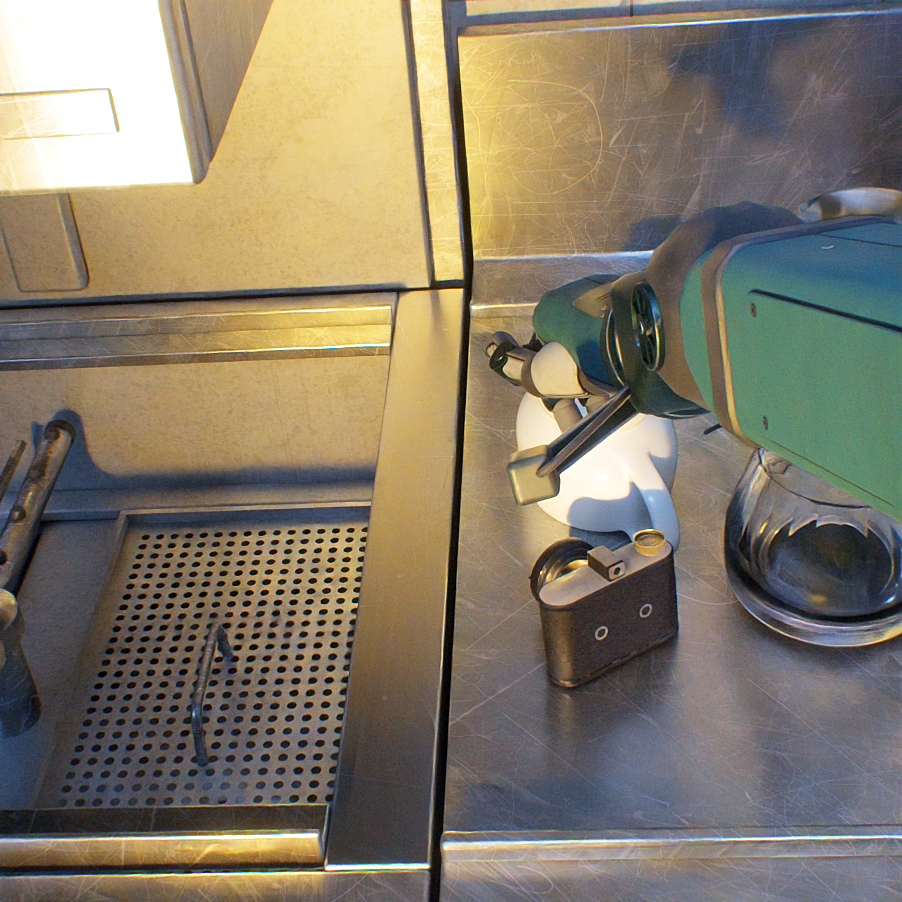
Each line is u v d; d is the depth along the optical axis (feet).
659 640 2.855
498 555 3.128
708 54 3.752
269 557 4.030
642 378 1.844
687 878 2.440
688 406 1.915
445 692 2.909
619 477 3.031
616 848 2.459
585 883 2.448
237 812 2.627
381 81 3.695
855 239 1.385
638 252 4.101
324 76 3.693
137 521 4.190
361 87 3.707
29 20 1.345
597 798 2.588
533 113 3.869
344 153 3.818
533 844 2.468
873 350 1.128
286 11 3.597
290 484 4.231
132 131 1.407
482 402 3.586
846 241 1.381
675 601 2.847
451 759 2.686
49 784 3.438
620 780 2.616
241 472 4.230
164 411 4.111
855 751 2.627
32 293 4.116
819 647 2.839
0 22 1.348
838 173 3.935
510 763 2.668
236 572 4.385
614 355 1.978
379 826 2.585
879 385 1.129
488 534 3.186
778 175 3.946
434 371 3.723
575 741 2.697
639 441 3.054
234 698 3.613
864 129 3.857
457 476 3.454
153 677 3.694
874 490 1.175
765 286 1.352
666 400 1.881
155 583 3.981
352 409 4.079
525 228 4.075
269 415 4.104
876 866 2.430
